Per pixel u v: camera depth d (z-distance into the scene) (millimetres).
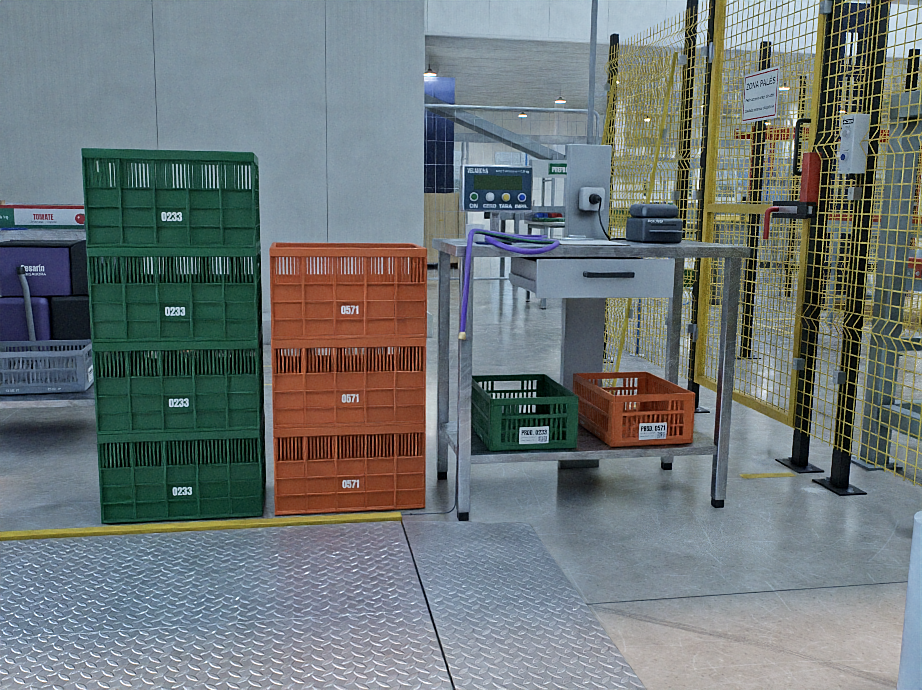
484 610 2212
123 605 2188
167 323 2756
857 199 3101
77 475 3316
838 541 2765
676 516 2967
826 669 2000
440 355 3240
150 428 2798
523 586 2378
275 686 1833
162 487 2835
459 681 1866
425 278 2868
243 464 2861
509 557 2573
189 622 2105
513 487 3246
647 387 3380
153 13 5947
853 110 8882
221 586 2302
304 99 6208
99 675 1866
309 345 2835
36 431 3927
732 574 2508
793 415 3559
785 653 2069
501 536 2736
